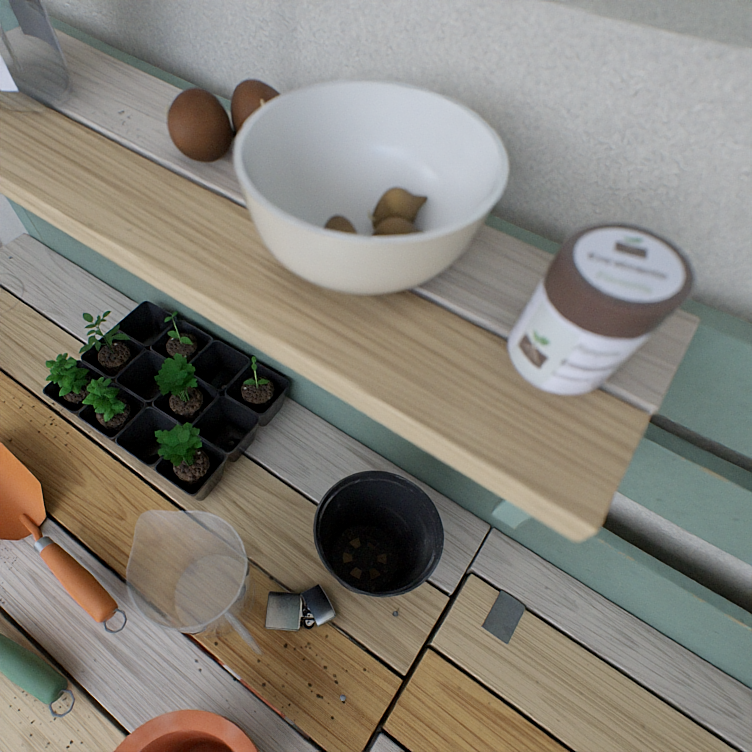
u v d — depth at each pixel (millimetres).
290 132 244
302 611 472
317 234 186
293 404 599
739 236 255
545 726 438
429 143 249
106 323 659
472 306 249
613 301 172
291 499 539
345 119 252
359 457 565
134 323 614
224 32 349
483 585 497
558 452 209
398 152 260
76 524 523
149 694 446
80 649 463
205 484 493
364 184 270
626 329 179
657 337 241
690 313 255
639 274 179
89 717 436
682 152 244
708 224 259
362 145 261
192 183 296
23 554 506
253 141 225
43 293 684
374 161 265
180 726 335
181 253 266
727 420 282
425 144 251
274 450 568
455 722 438
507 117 278
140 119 328
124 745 327
